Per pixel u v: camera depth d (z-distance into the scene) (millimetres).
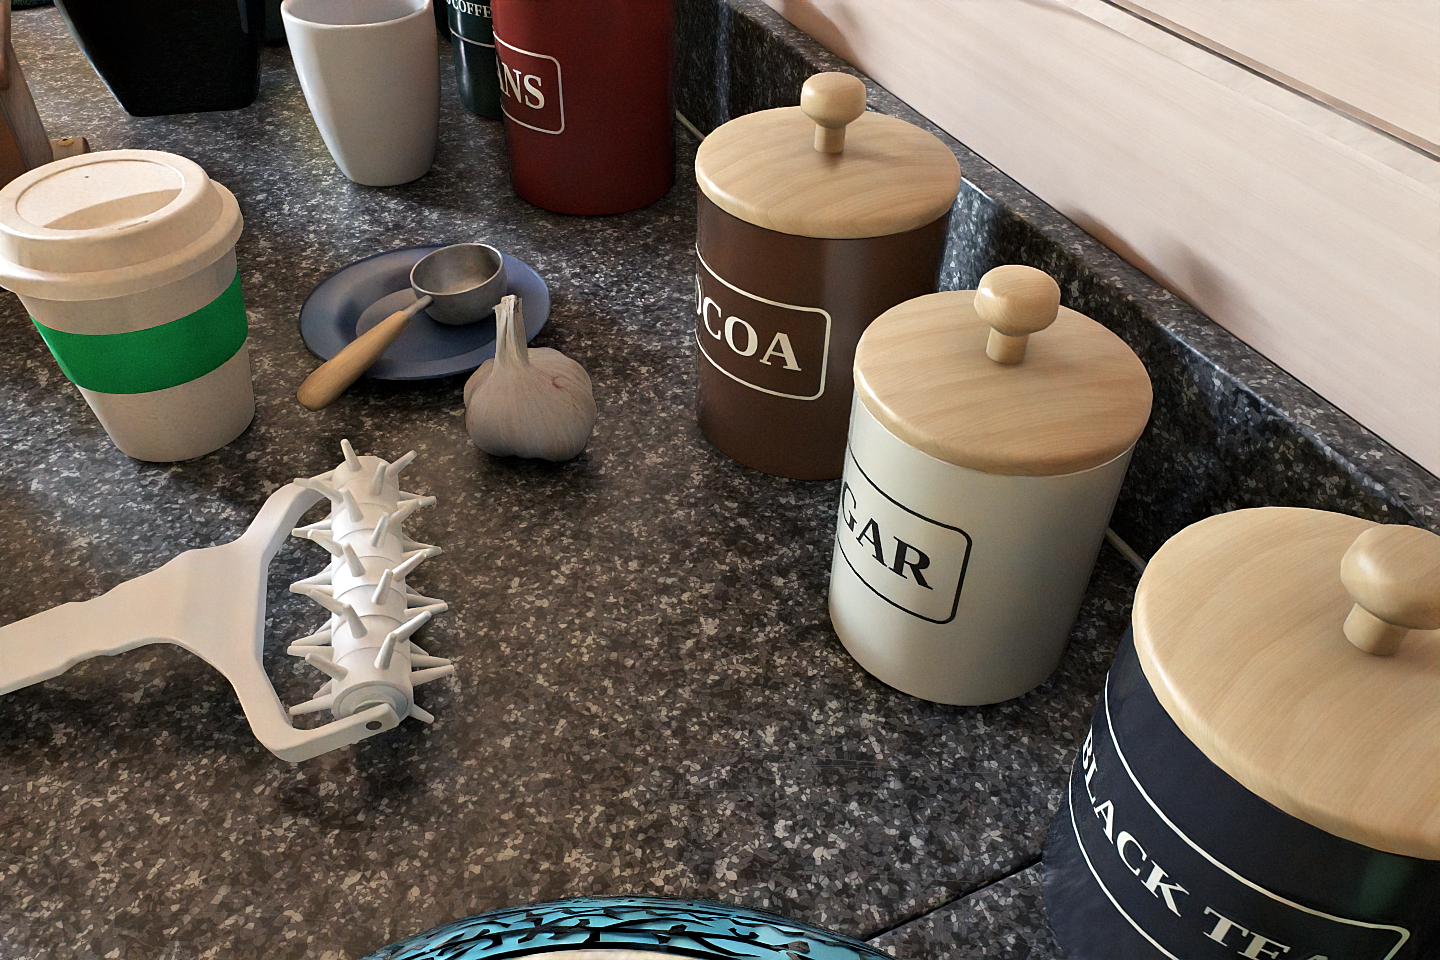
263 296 597
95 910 338
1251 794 244
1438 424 349
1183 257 425
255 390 534
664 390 542
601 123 634
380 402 530
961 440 330
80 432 508
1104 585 450
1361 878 242
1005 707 403
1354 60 343
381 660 359
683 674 411
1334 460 360
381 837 358
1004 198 486
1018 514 340
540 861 353
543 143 645
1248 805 247
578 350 566
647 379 549
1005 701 405
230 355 478
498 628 426
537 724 393
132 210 441
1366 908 248
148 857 352
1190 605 273
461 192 691
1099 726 302
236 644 382
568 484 489
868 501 370
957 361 354
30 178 449
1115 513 466
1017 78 485
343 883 346
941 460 335
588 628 427
